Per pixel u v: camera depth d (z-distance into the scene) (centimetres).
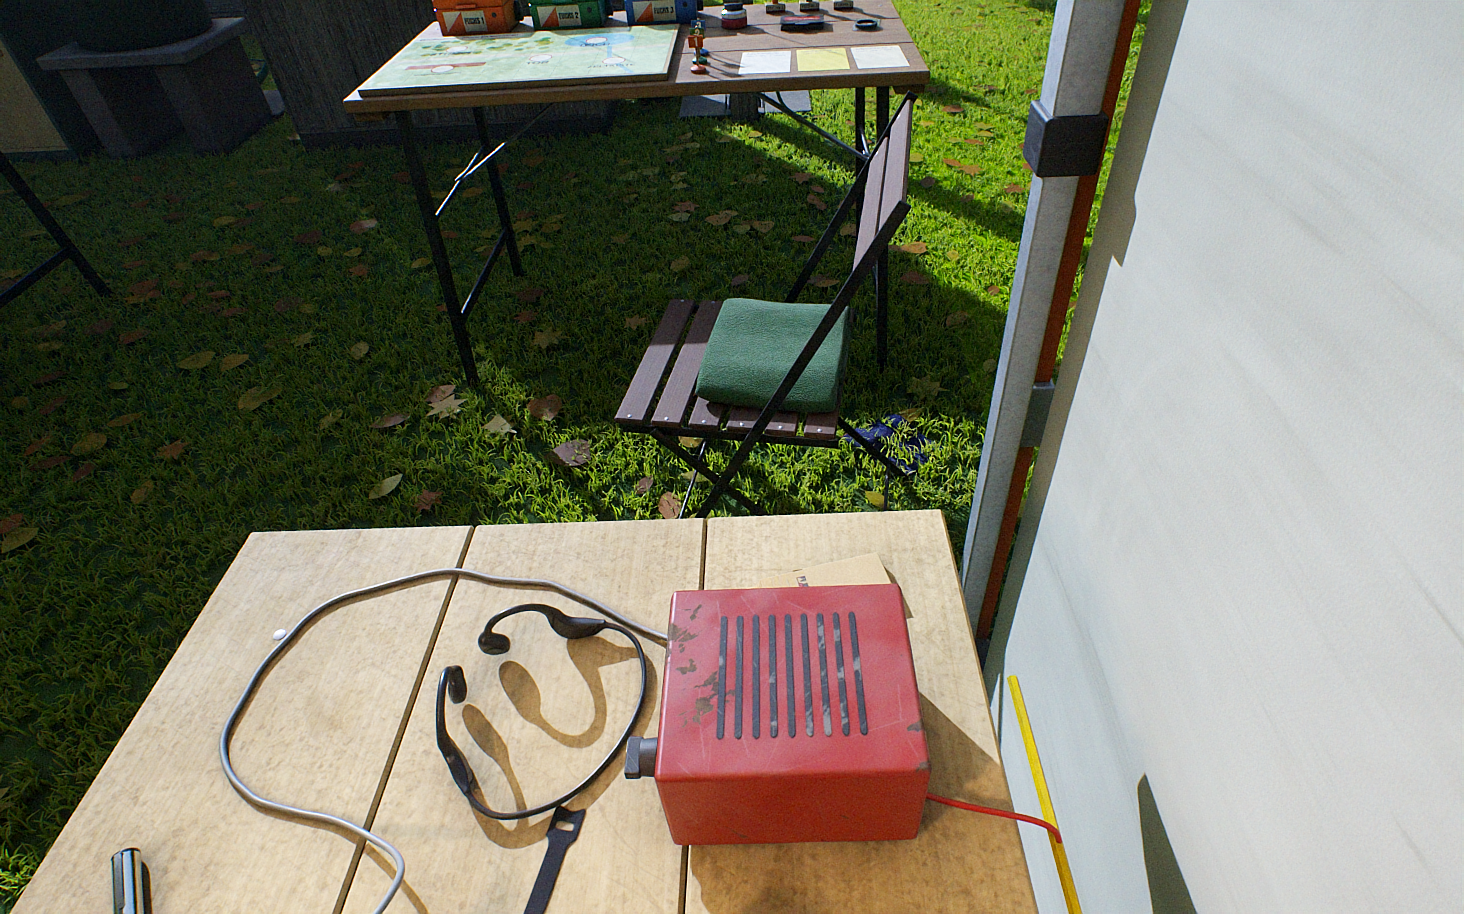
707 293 244.9
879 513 69.3
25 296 264.3
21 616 161.6
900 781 42.7
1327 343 40.8
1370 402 37.8
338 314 246.2
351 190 318.1
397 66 173.9
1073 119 63.7
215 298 254.1
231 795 52.7
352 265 268.5
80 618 160.8
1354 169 38.4
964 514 171.2
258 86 378.5
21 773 133.9
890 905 45.9
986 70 388.3
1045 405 90.7
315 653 61.0
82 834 51.2
